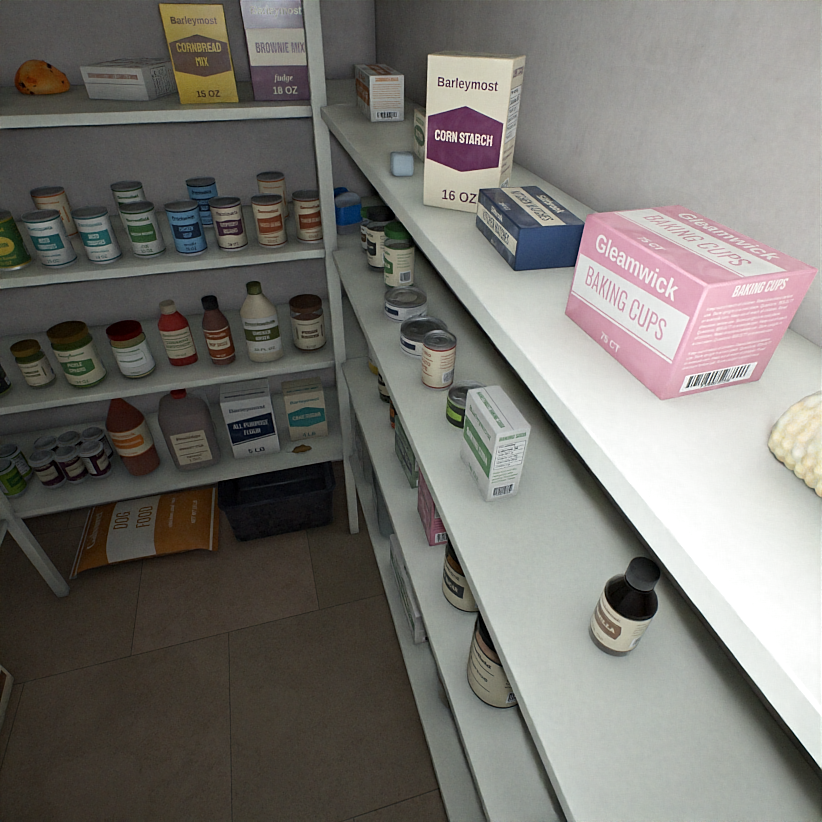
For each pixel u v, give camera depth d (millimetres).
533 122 723
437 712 1156
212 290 1725
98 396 1411
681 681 512
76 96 1177
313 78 1089
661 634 549
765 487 278
